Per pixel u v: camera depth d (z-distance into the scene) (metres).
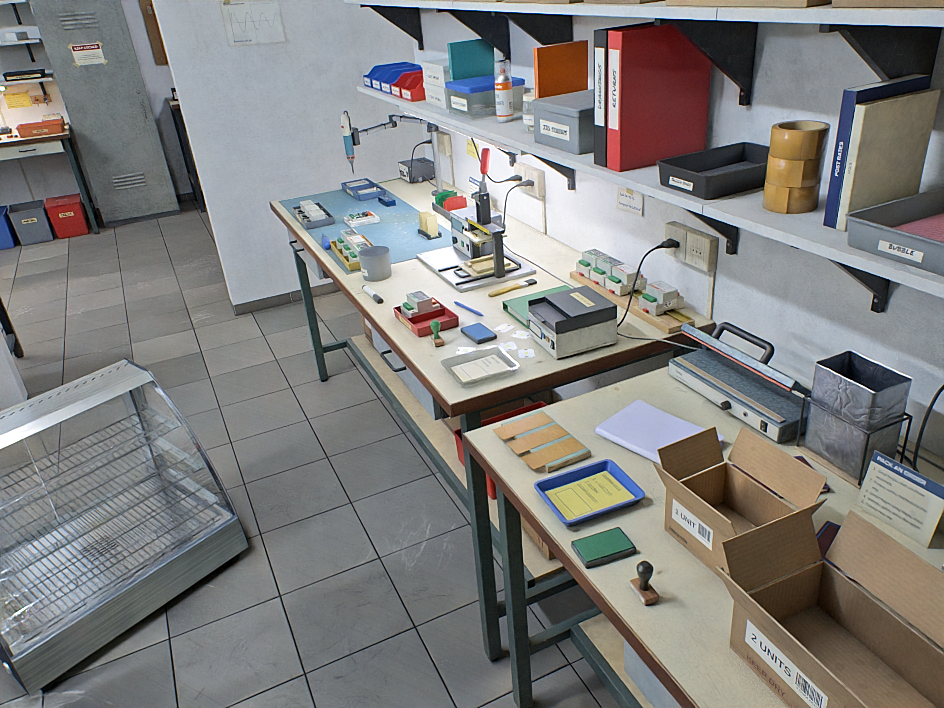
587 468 1.465
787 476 1.224
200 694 2.131
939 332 1.379
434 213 2.958
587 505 1.381
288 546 2.642
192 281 5.062
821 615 1.128
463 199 2.874
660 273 2.091
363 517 2.747
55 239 6.153
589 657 1.860
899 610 1.007
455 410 1.682
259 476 3.025
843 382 1.355
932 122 1.236
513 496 1.449
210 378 3.810
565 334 1.787
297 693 2.105
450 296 2.212
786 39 1.513
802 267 1.626
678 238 1.932
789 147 1.305
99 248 5.857
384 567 2.513
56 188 6.467
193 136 4.012
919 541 1.248
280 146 4.219
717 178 1.444
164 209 6.456
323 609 2.369
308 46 4.080
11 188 6.333
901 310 1.437
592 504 1.383
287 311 4.488
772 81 1.570
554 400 2.940
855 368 1.436
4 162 6.243
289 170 4.291
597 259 2.167
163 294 4.891
